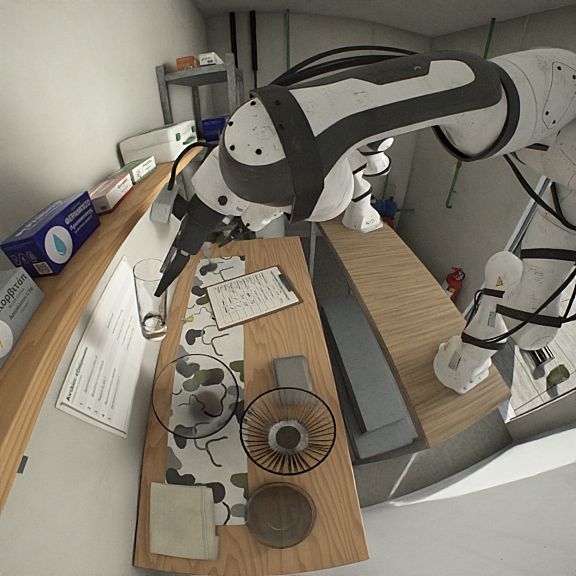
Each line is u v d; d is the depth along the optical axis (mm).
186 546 290
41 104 211
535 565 121
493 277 399
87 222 253
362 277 891
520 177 218
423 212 2098
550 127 121
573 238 198
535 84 102
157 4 467
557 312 250
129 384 486
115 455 351
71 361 309
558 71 89
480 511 355
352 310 1594
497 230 1196
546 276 253
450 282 1586
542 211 239
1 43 117
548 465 385
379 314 758
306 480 432
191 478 421
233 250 1090
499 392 494
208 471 439
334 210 246
